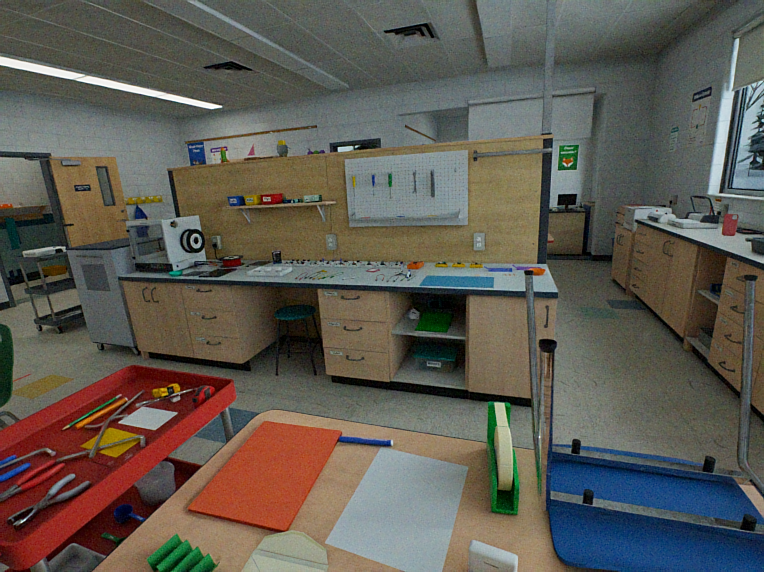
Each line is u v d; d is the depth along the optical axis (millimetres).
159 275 2889
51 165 5404
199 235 3099
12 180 6714
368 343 2405
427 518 721
